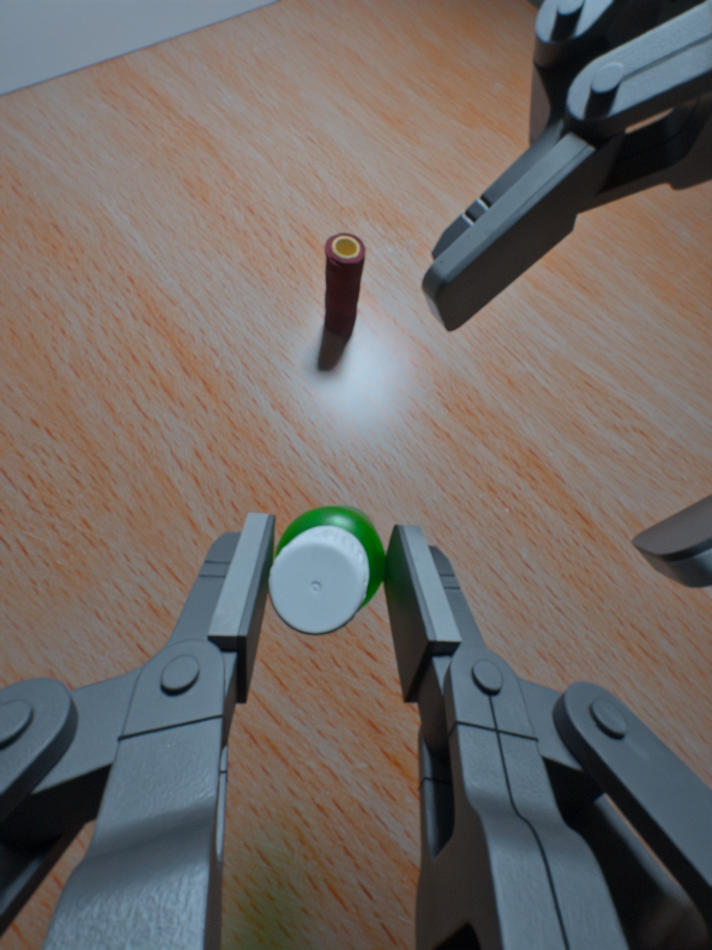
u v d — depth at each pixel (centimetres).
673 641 35.8
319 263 44.0
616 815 6.1
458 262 7.4
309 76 53.5
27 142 43.8
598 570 37.0
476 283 8.1
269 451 36.4
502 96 57.6
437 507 36.8
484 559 35.9
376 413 39.1
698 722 33.9
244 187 46.0
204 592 7.0
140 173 44.6
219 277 41.7
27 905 25.2
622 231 52.0
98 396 36.0
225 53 52.7
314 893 27.1
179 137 47.0
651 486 40.5
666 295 49.4
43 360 36.3
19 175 42.4
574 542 37.5
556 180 6.7
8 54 43.5
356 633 32.5
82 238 41.0
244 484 35.2
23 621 29.8
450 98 55.9
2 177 42.0
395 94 54.7
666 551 6.0
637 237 52.0
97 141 45.2
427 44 59.1
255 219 44.7
